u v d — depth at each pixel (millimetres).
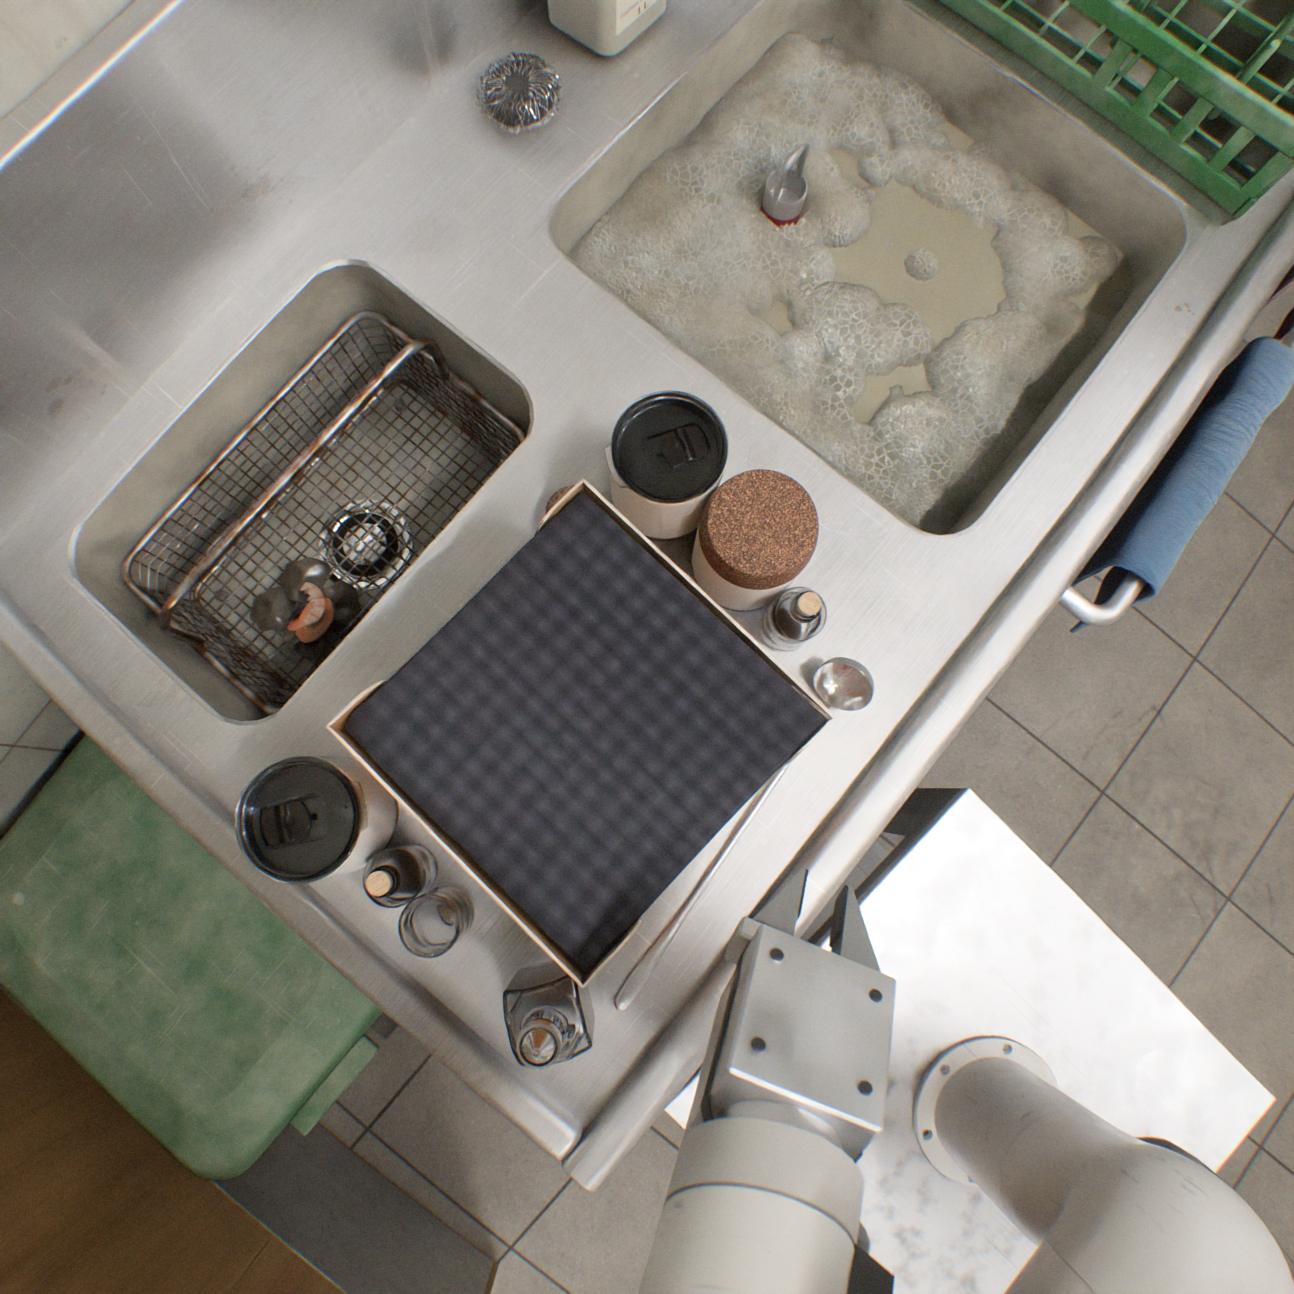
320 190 771
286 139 694
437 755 546
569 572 562
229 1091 883
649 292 862
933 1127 747
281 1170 1261
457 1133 1481
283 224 763
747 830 706
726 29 821
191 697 713
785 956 420
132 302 679
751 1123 352
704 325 848
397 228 780
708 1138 355
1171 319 784
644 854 549
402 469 954
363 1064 916
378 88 738
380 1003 660
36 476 714
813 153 884
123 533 787
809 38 910
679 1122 753
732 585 649
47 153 531
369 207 783
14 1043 1088
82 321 648
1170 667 1631
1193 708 1620
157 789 680
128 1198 999
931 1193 747
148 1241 966
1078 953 781
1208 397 876
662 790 553
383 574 923
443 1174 1469
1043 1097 644
